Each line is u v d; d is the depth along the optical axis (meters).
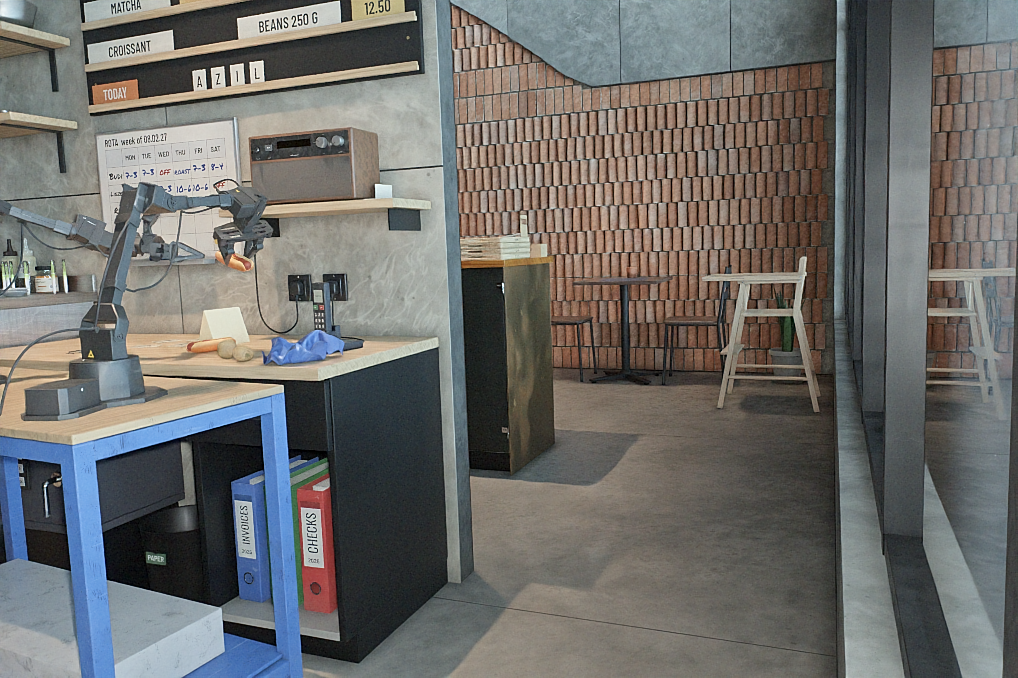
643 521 2.893
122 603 1.772
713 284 6.006
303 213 2.284
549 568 2.503
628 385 5.653
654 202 6.097
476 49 6.510
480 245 3.835
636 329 6.280
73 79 2.766
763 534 2.724
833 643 1.981
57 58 2.783
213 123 2.545
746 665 1.893
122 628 1.651
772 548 2.599
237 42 2.459
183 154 2.604
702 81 5.870
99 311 1.573
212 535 2.059
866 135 2.257
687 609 2.191
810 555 2.531
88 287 2.832
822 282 5.723
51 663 1.517
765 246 5.858
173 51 2.554
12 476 2.154
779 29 5.583
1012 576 0.405
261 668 1.672
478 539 2.774
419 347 2.237
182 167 2.612
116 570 2.329
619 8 5.990
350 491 1.920
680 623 2.113
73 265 2.867
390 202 2.108
